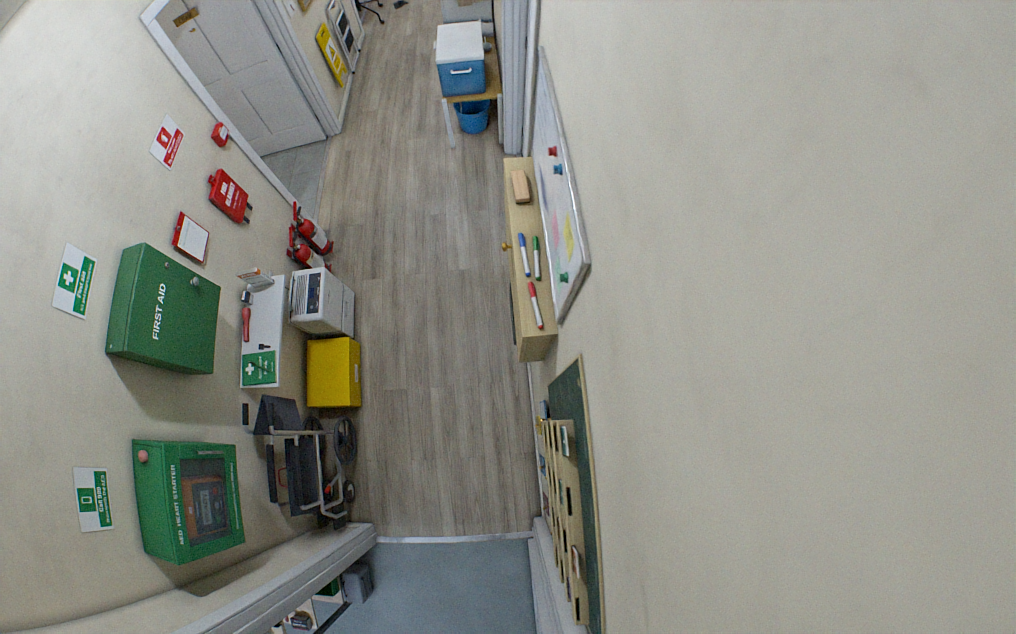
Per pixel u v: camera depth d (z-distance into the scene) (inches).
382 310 98.49
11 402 12.55
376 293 99.76
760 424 7.79
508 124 98.88
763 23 5.25
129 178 32.55
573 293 29.53
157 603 24.10
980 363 2.10
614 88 15.13
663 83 10.58
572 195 25.37
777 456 7.02
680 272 11.88
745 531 7.98
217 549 35.93
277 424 59.75
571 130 24.73
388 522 83.95
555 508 41.89
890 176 3.51
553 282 39.33
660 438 14.44
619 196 17.07
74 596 12.22
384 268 101.67
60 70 13.99
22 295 15.46
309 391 84.48
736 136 7.55
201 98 45.32
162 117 37.06
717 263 9.50
